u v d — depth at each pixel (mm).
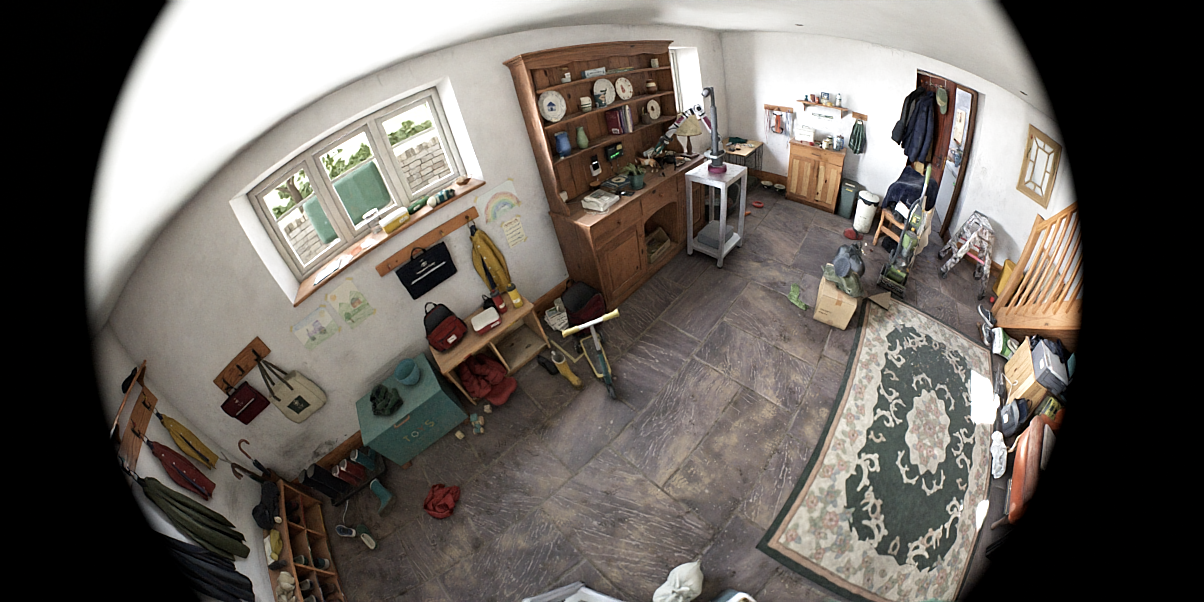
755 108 3261
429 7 641
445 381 2038
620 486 1410
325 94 946
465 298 2083
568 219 2104
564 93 1931
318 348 1399
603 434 1693
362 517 1301
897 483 777
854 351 1560
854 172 2614
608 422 1752
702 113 2005
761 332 1977
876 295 1778
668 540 1104
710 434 1522
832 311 1744
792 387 1571
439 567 1073
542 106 1853
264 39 246
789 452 1267
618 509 1304
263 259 1031
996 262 1124
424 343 1963
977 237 1096
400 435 1540
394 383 1728
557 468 1566
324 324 1398
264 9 165
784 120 3037
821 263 2331
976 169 1090
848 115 2292
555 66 1615
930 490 593
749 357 1851
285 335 1212
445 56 1334
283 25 259
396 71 1194
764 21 1759
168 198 331
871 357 1463
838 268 1699
